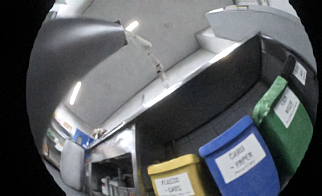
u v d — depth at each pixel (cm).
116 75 206.3
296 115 10.2
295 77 14.9
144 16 148.3
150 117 69.8
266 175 9.1
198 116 84.9
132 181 83.2
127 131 61.5
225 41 113.3
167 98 63.1
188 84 60.8
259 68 72.7
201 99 72.3
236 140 27.1
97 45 13.3
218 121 89.9
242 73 68.7
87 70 13.0
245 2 106.0
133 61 200.4
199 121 90.8
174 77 194.8
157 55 207.7
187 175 28.3
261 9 29.6
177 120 80.0
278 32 25.1
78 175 40.3
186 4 147.6
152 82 238.4
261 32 45.5
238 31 76.4
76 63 8.0
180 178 28.4
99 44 14.0
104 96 226.9
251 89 85.1
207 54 184.0
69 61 6.1
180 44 204.7
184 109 73.8
